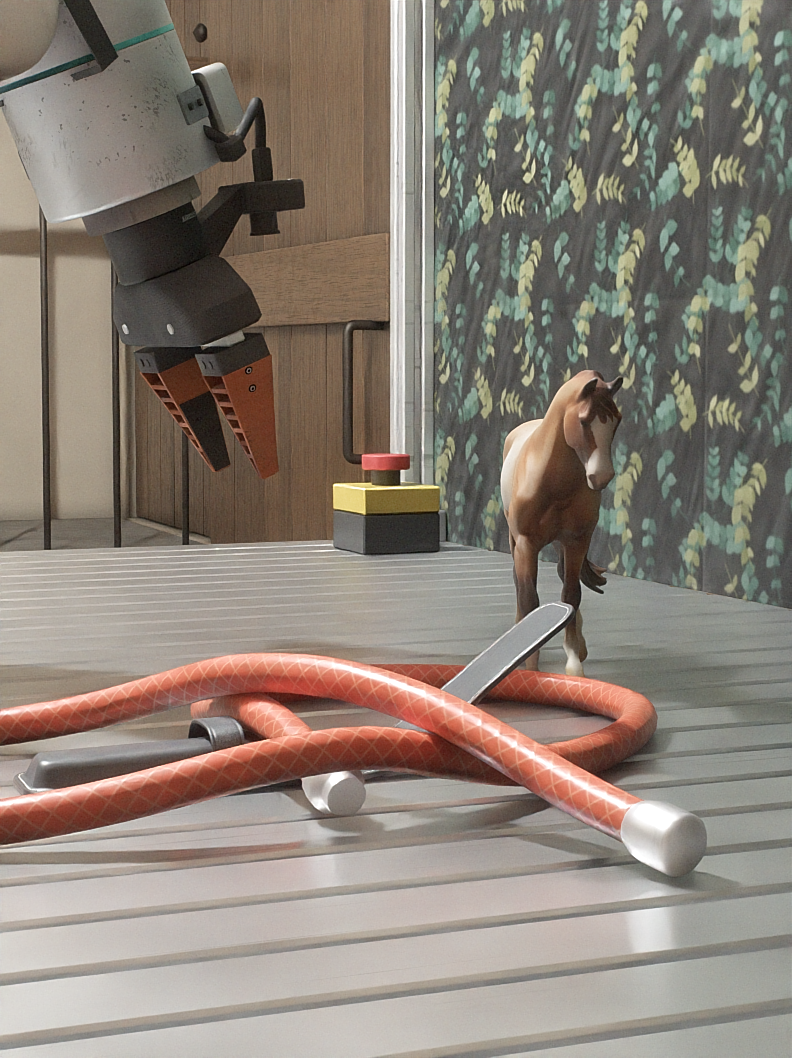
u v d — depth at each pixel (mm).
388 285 3042
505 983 543
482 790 769
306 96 3400
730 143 1370
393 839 691
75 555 1673
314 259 3333
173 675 807
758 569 1355
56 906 607
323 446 3373
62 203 1055
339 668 747
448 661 1094
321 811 715
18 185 4701
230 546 1754
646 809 641
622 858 668
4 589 1429
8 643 1161
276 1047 483
